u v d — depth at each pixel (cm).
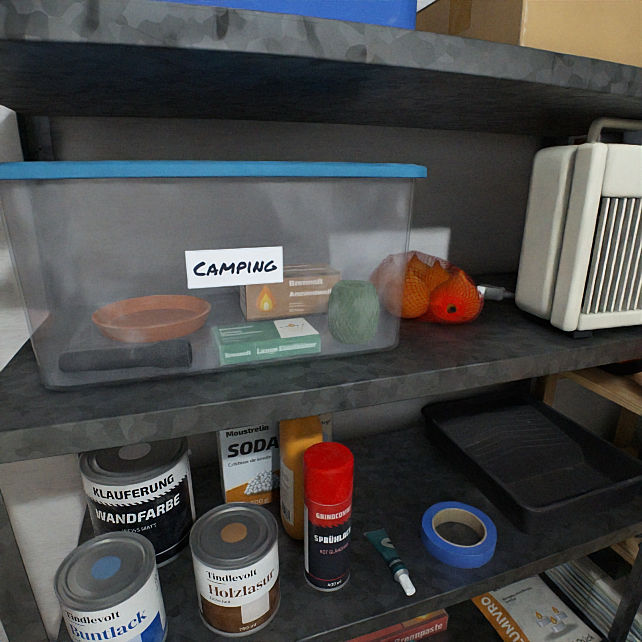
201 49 30.6
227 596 49.7
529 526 66.2
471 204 88.5
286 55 32.4
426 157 82.4
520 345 52.6
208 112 60.3
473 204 88.7
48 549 81.3
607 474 79.6
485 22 51.3
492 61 37.6
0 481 74.7
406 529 69.0
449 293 58.5
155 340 51.8
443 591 58.0
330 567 56.9
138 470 58.4
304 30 32.2
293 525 65.5
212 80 40.4
